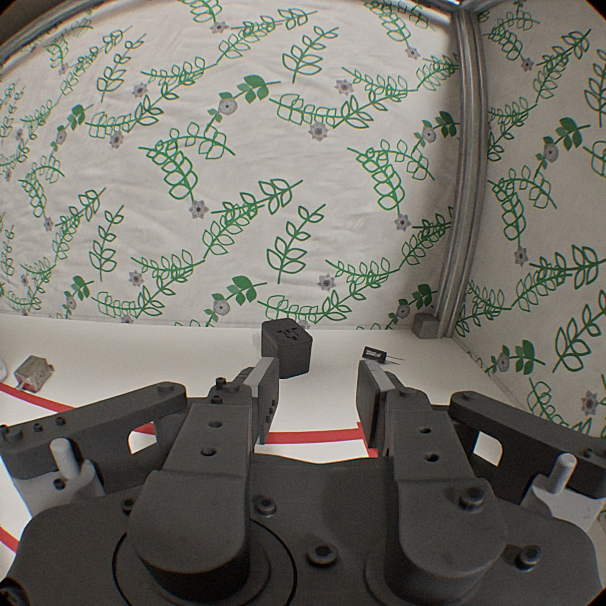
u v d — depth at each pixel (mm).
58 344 350
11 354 285
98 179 339
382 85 332
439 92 336
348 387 355
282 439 268
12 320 378
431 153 385
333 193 403
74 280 401
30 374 232
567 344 223
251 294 456
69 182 328
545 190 245
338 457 249
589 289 189
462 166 384
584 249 193
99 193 350
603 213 153
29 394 230
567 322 226
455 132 369
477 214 396
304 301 471
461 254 424
